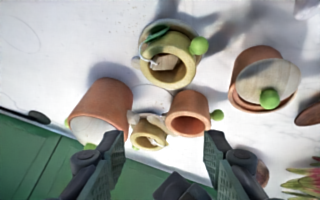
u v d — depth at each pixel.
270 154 0.352
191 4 0.188
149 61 0.195
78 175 0.101
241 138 0.332
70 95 0.327
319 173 0.317
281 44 0.201
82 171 0.104
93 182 0.093
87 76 0.287
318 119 0.252
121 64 0.259
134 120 0.255
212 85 0.258
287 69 0.158
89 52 0.253
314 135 0.294
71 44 0.249
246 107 0.214
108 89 0.257
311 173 0.326
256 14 0.184
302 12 0.156
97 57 0.257
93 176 0.098
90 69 0.275
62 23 0.228
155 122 0.309
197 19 0.198
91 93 0.252
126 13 0.206
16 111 0.399
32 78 0.312
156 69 0.207
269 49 0.195
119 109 0.248
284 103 0.198
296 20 0.182
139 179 0.446
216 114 0.252
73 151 0.423
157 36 0.185
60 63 0.277
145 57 0.194
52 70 0.290
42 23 0.233
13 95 0.358
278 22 0.186
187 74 0.200
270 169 0.391
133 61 0.225
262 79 0.164
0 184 0.352
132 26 0.215
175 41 0.185
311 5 0.150
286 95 0.173
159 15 0.201
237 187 0.089
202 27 0.203
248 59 0.192
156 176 0.463
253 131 0.313
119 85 0.268
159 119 0.303
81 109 0.233
